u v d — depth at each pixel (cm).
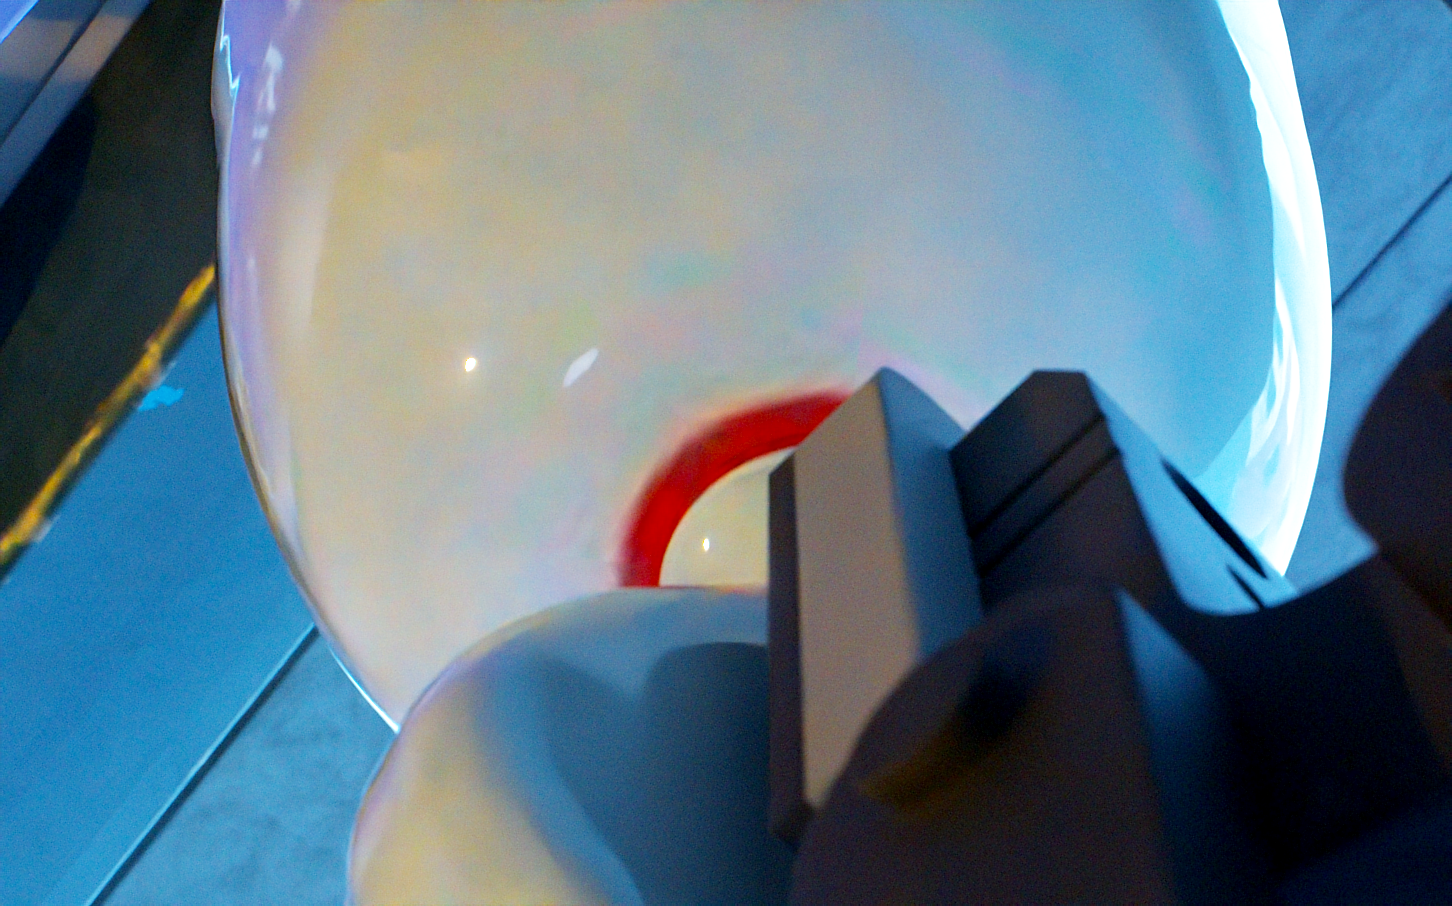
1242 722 6.3
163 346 38.3
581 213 11.4
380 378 11.8
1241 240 12.8
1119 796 5.3
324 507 12.3
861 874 6.1
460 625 12.2
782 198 11.4
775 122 11.5
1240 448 12.9
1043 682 6.1
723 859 8.5
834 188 11.5
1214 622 6.9
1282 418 13.2
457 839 8.0
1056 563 8.1
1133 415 12.3
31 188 40.6
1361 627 6.2
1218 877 5.1
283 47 13.2
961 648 6.2
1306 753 6.0
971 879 5.6
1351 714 5.9
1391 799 5.5
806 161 11.5
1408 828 5.5
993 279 11.8
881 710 6.3
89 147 40.0
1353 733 5.9
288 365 12.3
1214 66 13.2
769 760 7.5
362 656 12.9
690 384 11.6
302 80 12.7
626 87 11.5
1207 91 13.0
